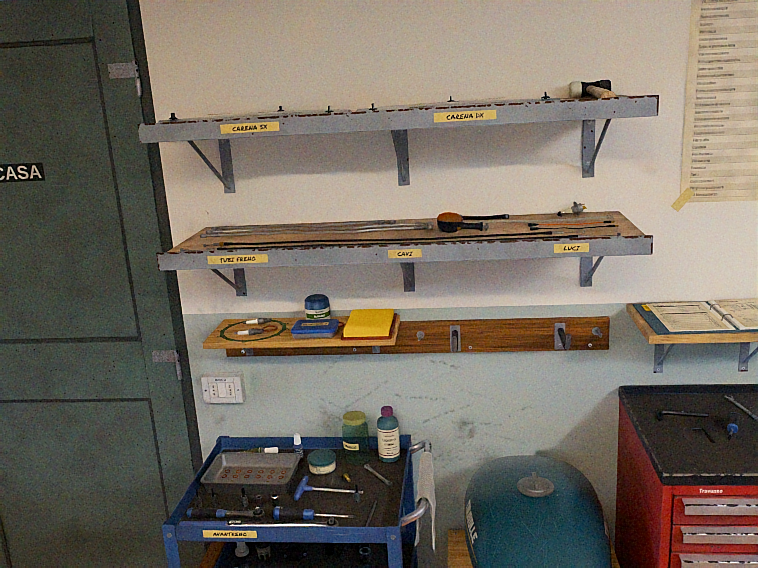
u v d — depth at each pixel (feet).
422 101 6.186
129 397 7.252
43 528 7.831
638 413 6.281
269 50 6.195
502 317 6.638
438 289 6.625
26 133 6.651
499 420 6.918
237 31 6.178
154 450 7.432
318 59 6.175
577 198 6.281
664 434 5.909
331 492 6.320
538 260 6.462
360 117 5.148
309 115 5.179
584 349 6.576
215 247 5.823
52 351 7.195
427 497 5.827
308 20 6.097
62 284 7.027
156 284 6.892
